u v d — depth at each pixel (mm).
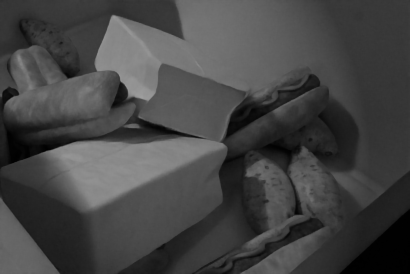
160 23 723
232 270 414
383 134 511
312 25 527
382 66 484
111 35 582
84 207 338
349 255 127
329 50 523
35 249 128
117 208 351
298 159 506
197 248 485
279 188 477
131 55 493
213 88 458
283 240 423
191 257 478
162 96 455
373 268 780
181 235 496
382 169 528
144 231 387
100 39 743
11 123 490
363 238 131
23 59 553
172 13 694
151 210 385
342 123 545
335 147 537
